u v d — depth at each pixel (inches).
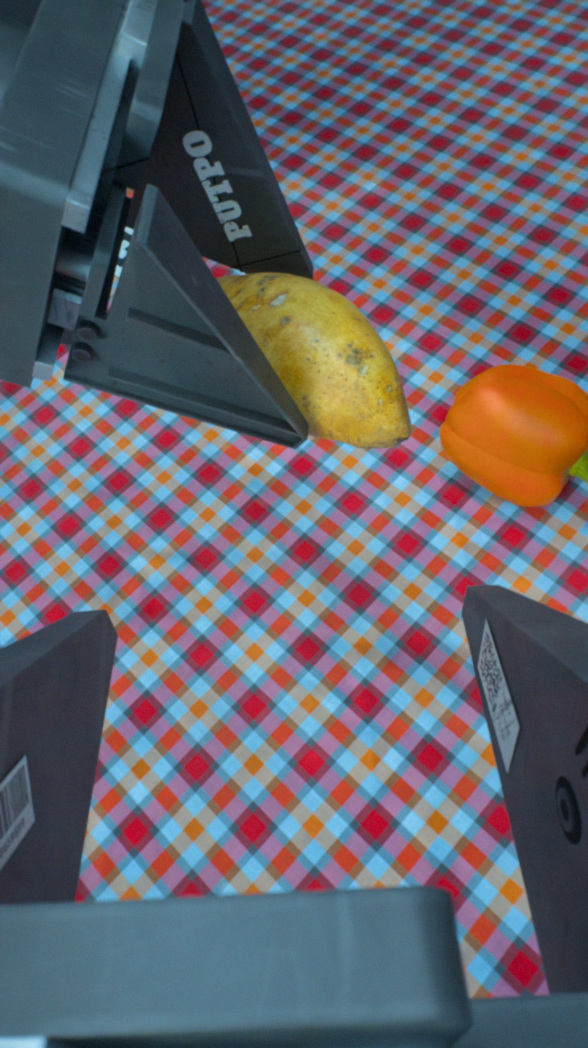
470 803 14.00
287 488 17.98
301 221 22.60
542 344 19.06
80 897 14.13
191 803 14.69
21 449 19.72
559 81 24.21
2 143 5.73
